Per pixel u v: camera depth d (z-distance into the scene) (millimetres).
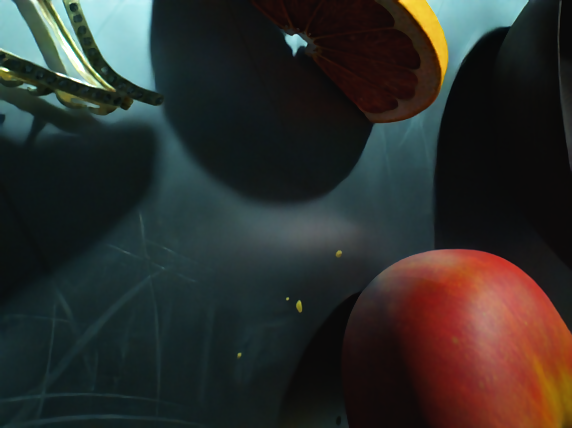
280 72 146
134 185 109
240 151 130
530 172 183
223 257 120
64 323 94
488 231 206
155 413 103
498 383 98
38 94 84
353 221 153
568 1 269
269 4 136
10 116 95
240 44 138
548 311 116
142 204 109
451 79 212
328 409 131
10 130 94
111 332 99
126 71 114
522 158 188
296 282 133
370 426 106
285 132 142
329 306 139
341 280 144
